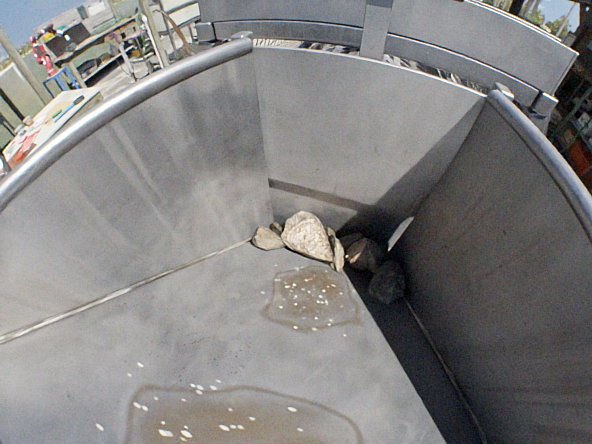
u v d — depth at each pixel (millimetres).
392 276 310
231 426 136
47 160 107
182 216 250
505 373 123
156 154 181
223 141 232
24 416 78
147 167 181
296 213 393
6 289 111
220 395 159
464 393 167
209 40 238
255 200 346
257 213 373
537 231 111
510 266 136
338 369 202
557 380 76
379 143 226
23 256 118
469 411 149
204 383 166
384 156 236
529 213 118
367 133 221
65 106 1241
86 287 187
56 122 1129
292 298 290
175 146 191
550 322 93
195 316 232
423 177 237
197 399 150
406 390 181
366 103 195
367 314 282
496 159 145
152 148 174
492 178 152
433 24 153
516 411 100
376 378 195
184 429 124
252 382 177
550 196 98
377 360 216
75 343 153
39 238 126
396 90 173
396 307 301
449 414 152
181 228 259
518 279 127
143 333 193
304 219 381
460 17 135
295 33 209
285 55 181
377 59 164
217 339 212
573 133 1765
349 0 164
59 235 141
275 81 207
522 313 119
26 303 132
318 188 318
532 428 81
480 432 126
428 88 160
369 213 336
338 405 166
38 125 1177
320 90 200
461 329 191
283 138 266
